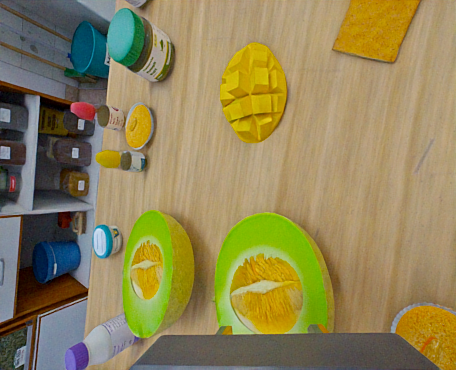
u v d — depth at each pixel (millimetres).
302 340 85
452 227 234
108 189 512
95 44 1568
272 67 303
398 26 250
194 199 395
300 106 307
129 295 372
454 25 233
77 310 1808
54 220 2120
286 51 316
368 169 269
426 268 244
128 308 367
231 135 359
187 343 89
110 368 513
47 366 1694
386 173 261
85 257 1896
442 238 238
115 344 395
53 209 1590
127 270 391
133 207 471
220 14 367
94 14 1561
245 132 320
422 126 245
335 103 286
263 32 332
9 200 1592
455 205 233
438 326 227
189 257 337
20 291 1714
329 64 289
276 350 79
